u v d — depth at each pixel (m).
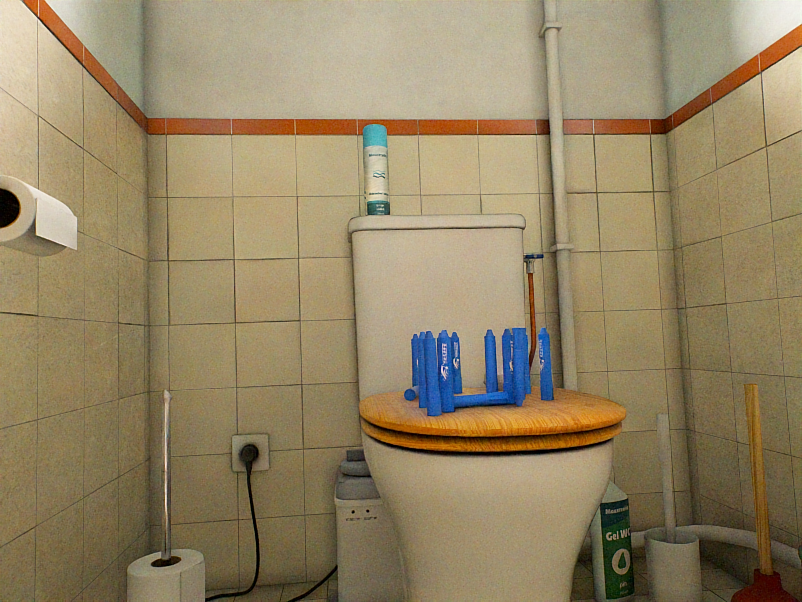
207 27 1.401
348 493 1.180
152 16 1.390
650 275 1.460
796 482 1.097
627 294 1.451
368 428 0.804
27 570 0.807
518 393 0.757
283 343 1.359
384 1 1.449
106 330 1.090
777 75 1.115
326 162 1.399
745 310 1.217
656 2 1.521
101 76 1.103
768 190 1.144
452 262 1.204
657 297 1.458
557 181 1.405
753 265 1.190
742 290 1.224
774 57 1.119
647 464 1.426
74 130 0.987
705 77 1.340
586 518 0.736
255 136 1.386
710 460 1.349
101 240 1.080
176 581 0.879
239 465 1.321
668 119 1.473
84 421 0.989
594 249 1.450
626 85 1.497
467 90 1.455
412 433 0.716
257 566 1.287
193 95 1.386
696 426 1.398
